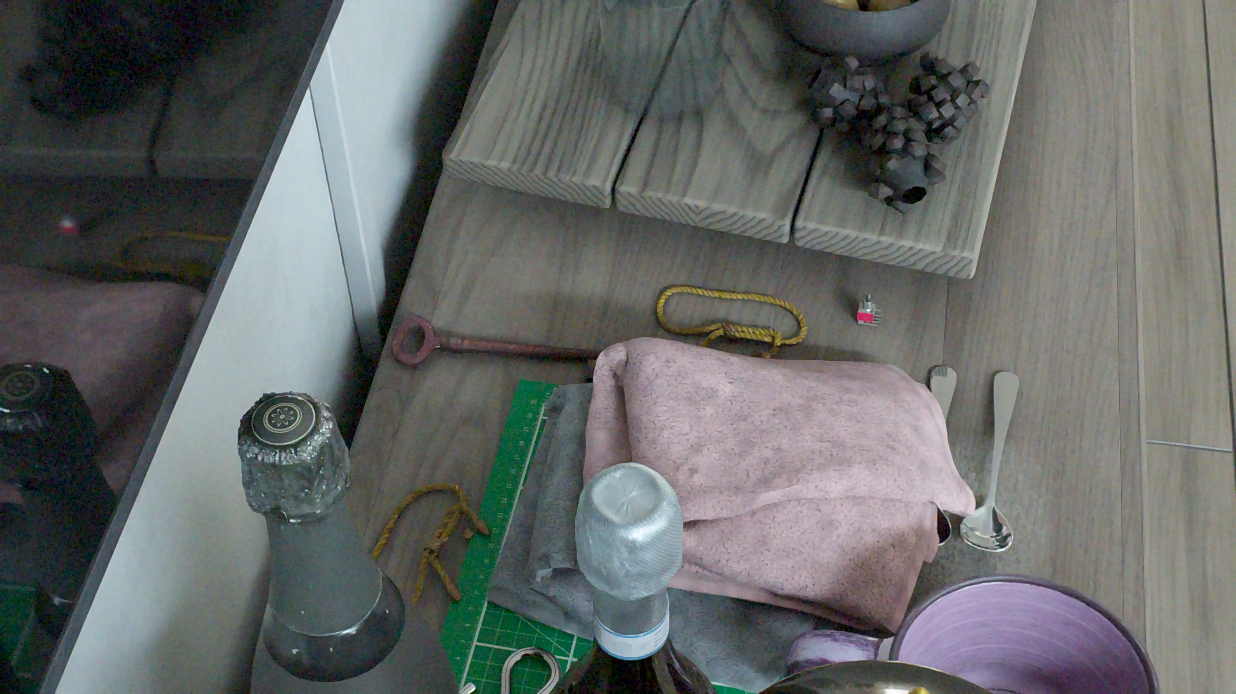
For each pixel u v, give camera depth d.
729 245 1.108
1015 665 0.888
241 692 0.968
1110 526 0.967
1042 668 0.882
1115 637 0.835
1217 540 1.633
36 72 0.510
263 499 0.627
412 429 1.018
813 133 1.105
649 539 0.608
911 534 0.922
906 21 1.094
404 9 1.141
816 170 1.084
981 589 0.851
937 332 1.059
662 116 1.117
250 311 0.911
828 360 1.046
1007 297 1.076
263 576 0.983
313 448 0.615
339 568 0.665
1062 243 1.104
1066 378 1.034
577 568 0.907
